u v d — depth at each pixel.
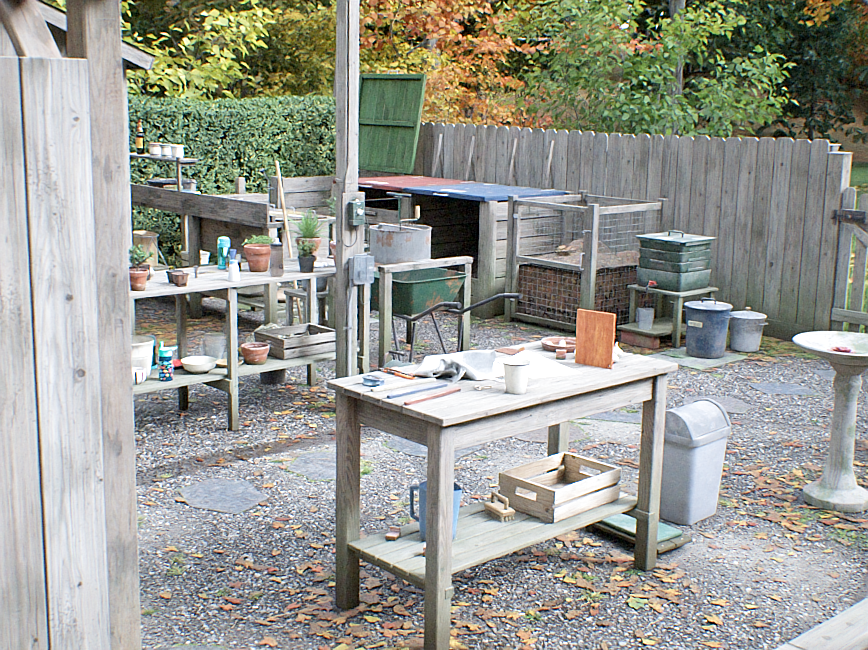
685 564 4.569
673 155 9.356
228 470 5.573
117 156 2.574
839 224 8.396
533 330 8.976
